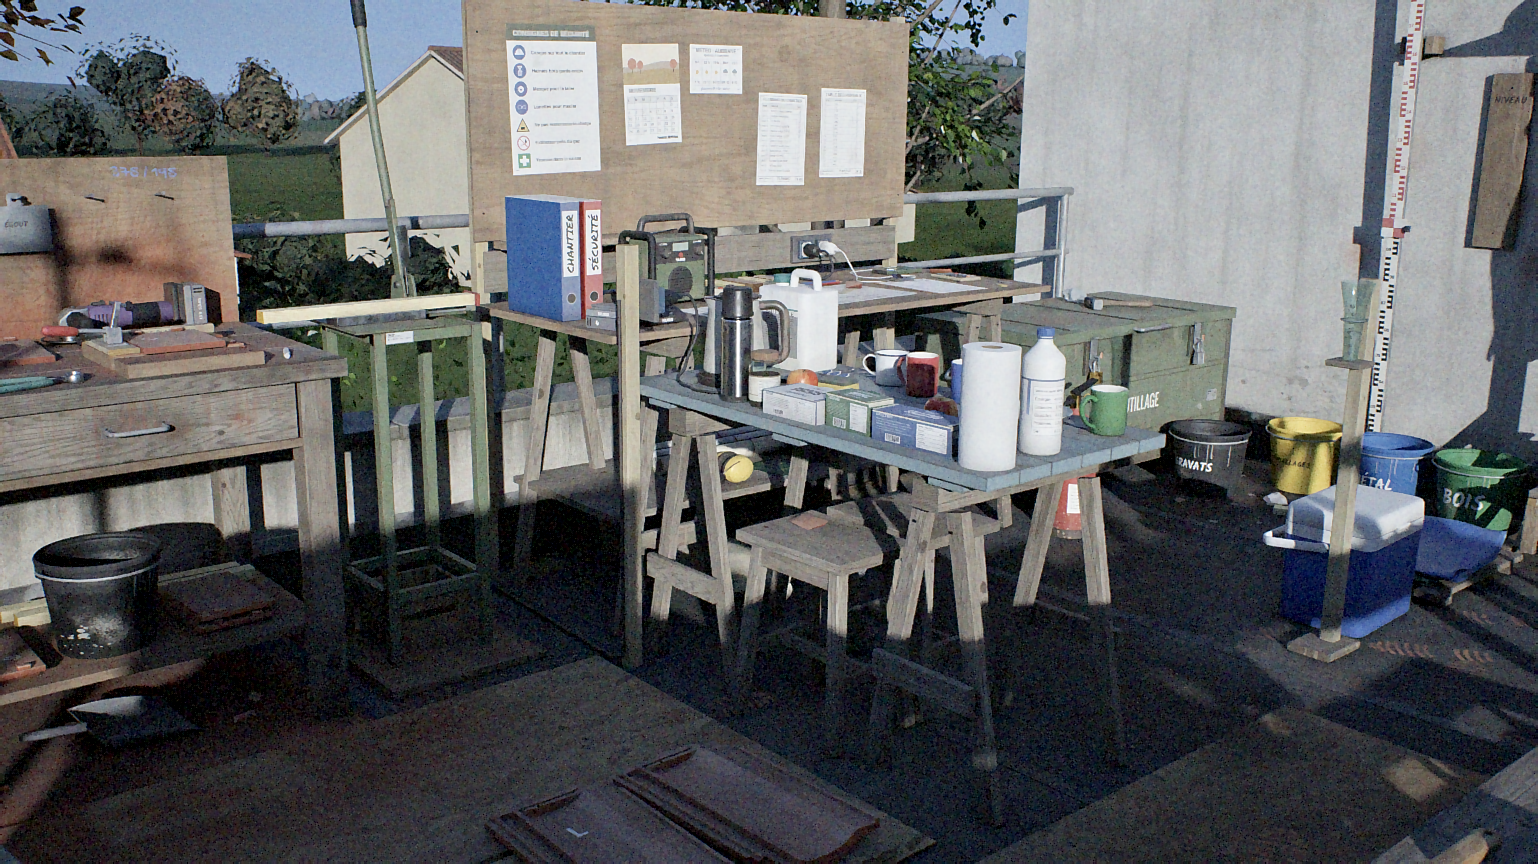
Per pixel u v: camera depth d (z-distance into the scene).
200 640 3.098
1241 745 3.118
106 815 2.753
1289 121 5.416
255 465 3.717
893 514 3.327
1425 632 3.837
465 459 4.134
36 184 3.188
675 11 4.221
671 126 4.288
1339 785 2.938
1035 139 6.368
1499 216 4.848
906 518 3.296
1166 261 5.928
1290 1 5.344
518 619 3.849
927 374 3.244
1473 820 1.381
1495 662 3.633
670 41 4.229
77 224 3.260
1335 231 5.336
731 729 3.166
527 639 3.706
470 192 3.922
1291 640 3.766
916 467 2.694
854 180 4.839
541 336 4.043
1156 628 3.834
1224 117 5.626
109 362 2.898
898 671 2.862
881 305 4.061
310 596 3.149
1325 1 5.239
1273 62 5.432
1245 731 3.186
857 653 3.639
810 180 4.705
